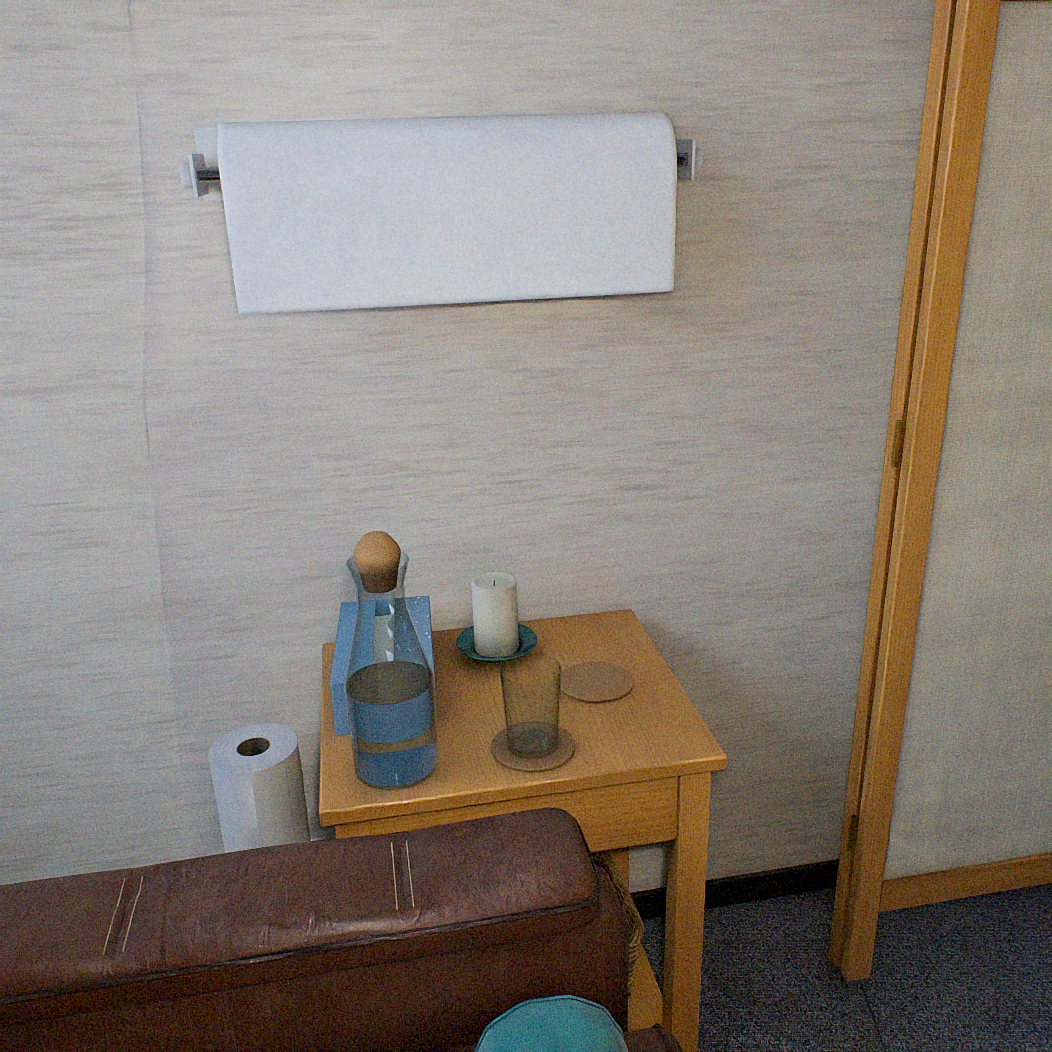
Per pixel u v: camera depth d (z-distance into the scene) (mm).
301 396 1243
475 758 1089
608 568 1415
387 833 1060
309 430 1260
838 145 1258
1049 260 1144
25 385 1176
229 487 1267
